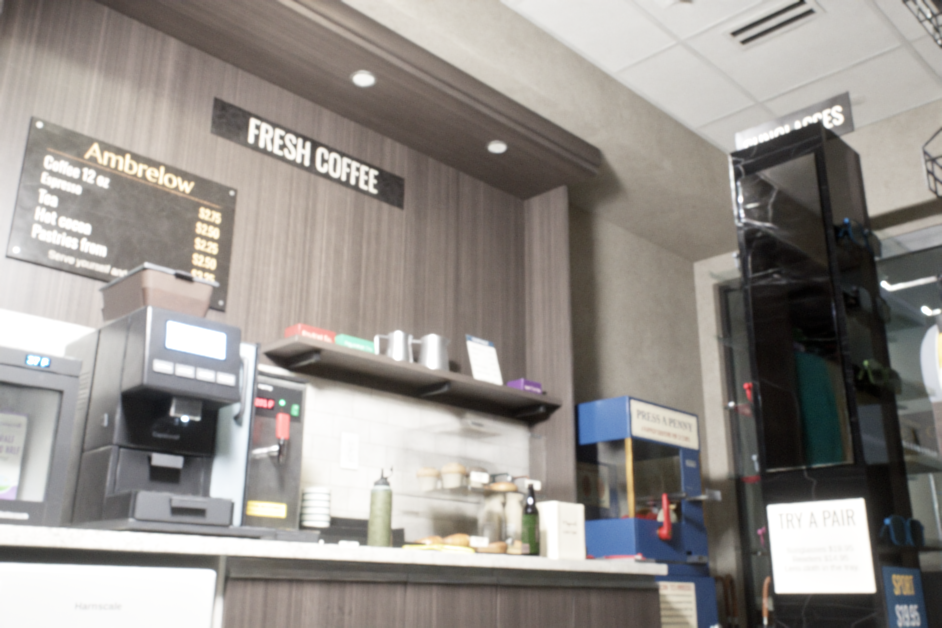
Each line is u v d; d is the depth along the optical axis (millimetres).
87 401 2041
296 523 2325
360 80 2965
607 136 3545
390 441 3008
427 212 3396
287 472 2339
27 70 2394
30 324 2248
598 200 4108
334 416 2864
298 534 2176
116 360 1979
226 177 2776
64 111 2443
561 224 3660
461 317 3404
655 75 3645
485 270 3565
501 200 3738
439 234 3418
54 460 1792
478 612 2367
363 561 2163
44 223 2323
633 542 3173
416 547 2465
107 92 2548
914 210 4072
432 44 2967
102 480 1887
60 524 1991
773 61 3546
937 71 3607
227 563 1902
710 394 4597
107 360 2015
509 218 3750
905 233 4087
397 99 3079
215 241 2682
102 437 1937
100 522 1850
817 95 3782
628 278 4350
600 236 4254
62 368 1843
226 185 2754
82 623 1627
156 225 2553
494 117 3194
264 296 2780
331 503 2782
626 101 3688
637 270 4426
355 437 2900
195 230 2641
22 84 2375
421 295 3275
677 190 4004
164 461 1939
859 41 3417
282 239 2878
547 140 3402
